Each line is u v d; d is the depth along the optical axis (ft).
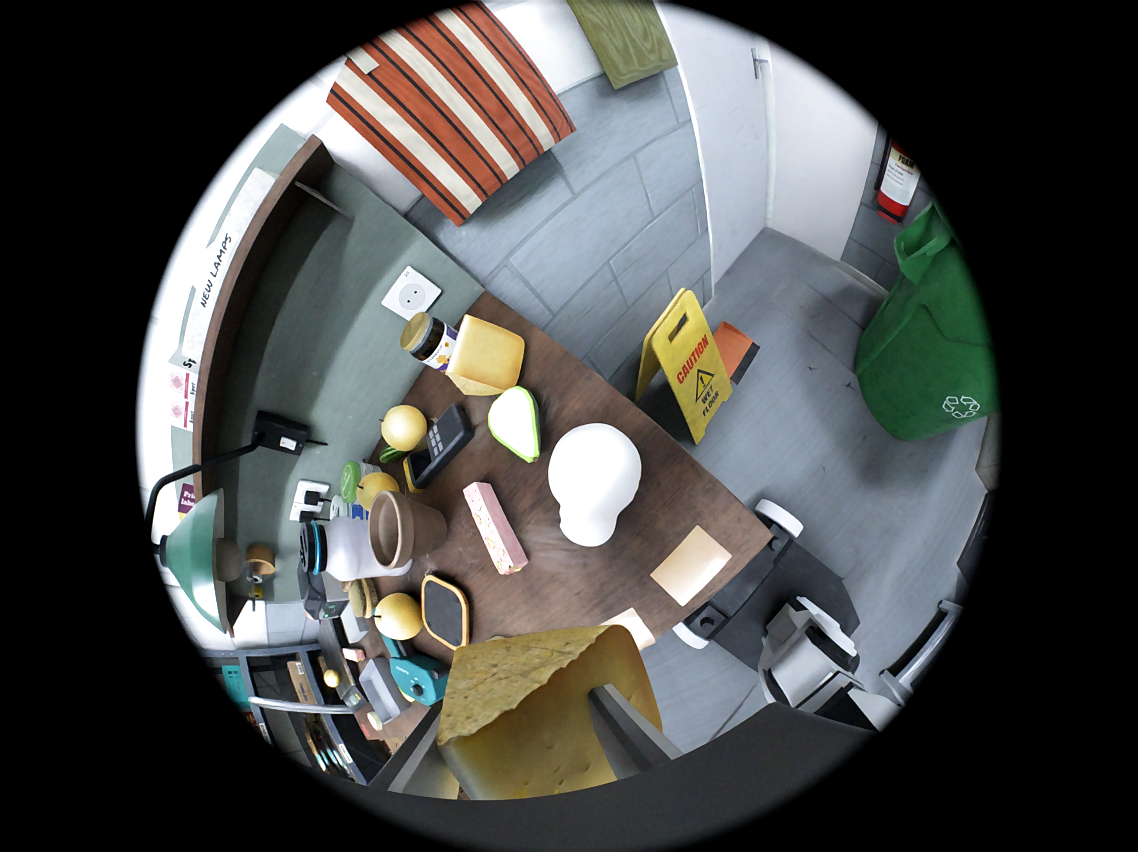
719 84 1.111
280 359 0.950
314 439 1.380
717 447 3.362
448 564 1.174
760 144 2.012
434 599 1.090
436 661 1.040
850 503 2.265
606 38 0.499
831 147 1.277
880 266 1.995
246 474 1.034
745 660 1.988
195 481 0.484
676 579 0.743
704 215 2.411
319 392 1.250
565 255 1.890
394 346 1.462
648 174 1.669
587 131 1.170
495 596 1.013
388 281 1.179
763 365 3.284
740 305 3.627
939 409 1.098
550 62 0.663
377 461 1.747
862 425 2.373
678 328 3.848
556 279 2.008
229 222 0.250
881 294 2.293
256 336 0.771
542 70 0.698
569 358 1.153
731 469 3.202
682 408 2.774
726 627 2.242
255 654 1.434
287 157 0.367
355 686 1.247
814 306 3.001
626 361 3.527
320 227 0.728
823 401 2.746
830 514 2.385
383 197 0.883
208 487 0.644
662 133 1.386
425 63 0.360
